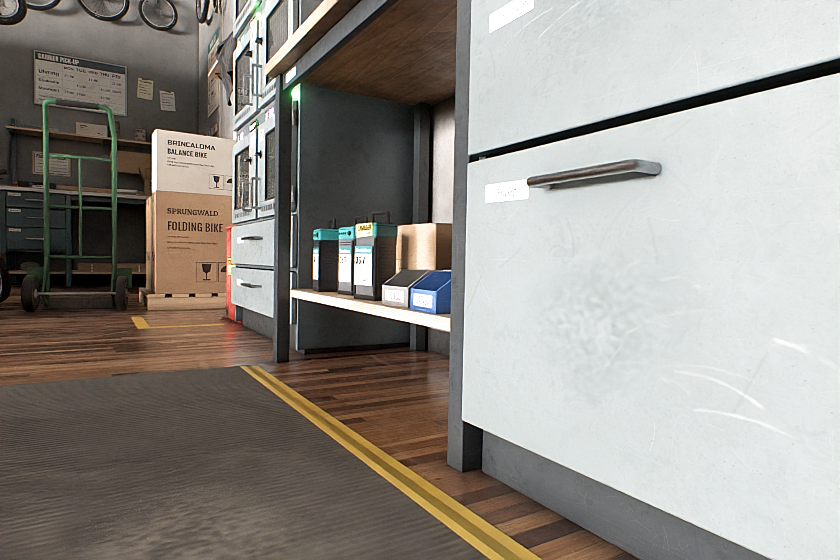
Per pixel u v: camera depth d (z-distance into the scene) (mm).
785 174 417
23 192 4754
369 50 1401
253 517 649
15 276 5272
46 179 2968
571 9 603
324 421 1042
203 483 744
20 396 1175
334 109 1770
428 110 1865
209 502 687
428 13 1185
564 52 612
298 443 912
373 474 787
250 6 2160
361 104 1819
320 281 1542
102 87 5606
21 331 2166
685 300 488
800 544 409
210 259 3252
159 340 2008
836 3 388
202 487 731
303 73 1443
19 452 846
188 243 3186
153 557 559
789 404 415
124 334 2141
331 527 629
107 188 5681
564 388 613
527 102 664
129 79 5742
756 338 435
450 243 1459
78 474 766
